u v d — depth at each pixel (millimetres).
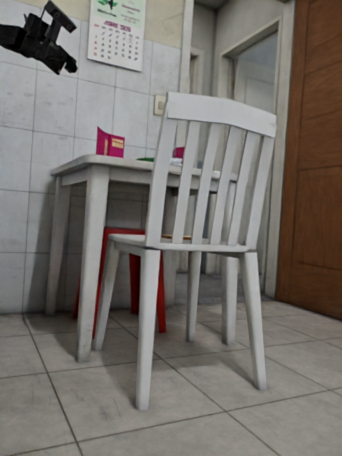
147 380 1022
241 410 1041
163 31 2163
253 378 1263
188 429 929
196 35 3678
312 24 2447
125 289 2122
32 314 1871
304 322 2059
